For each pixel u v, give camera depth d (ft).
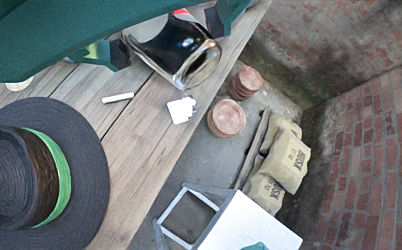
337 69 4.577
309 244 3.333
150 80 1.448
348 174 3.528
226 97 5.630
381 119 3.349
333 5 3.289
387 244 1.977
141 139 1.296
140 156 1.260
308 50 4.629
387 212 2.282
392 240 1.944
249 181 4.495
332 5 3.302
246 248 1.669
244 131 5.516
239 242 1.699
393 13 2.623
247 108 5.800
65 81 1.186
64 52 0.244
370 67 3.920
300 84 5.801
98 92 1.266
